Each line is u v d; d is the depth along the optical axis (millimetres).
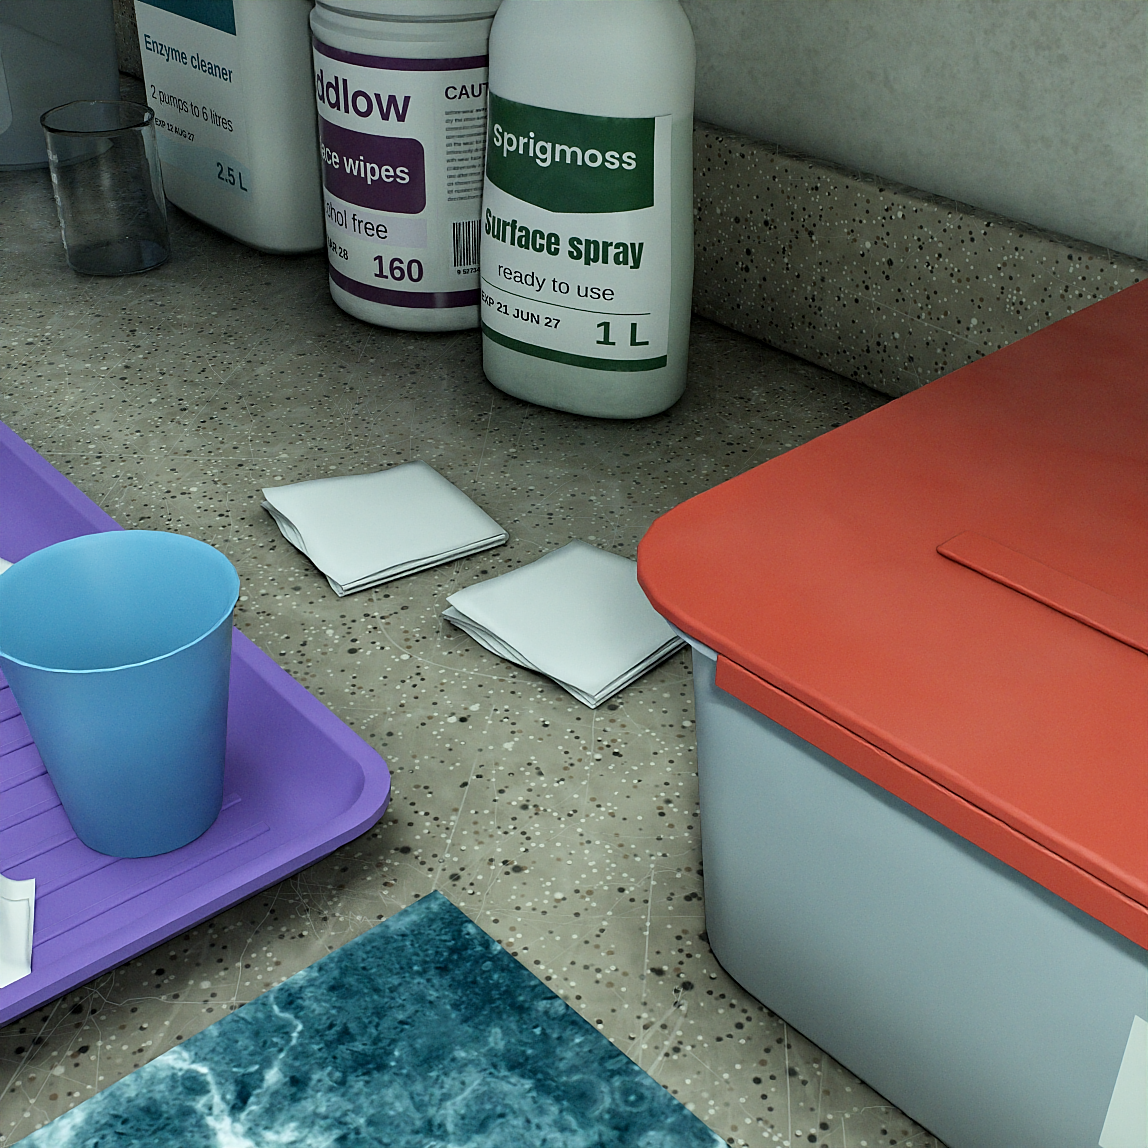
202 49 758
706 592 319
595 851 424
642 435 634
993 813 267
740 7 671
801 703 294
